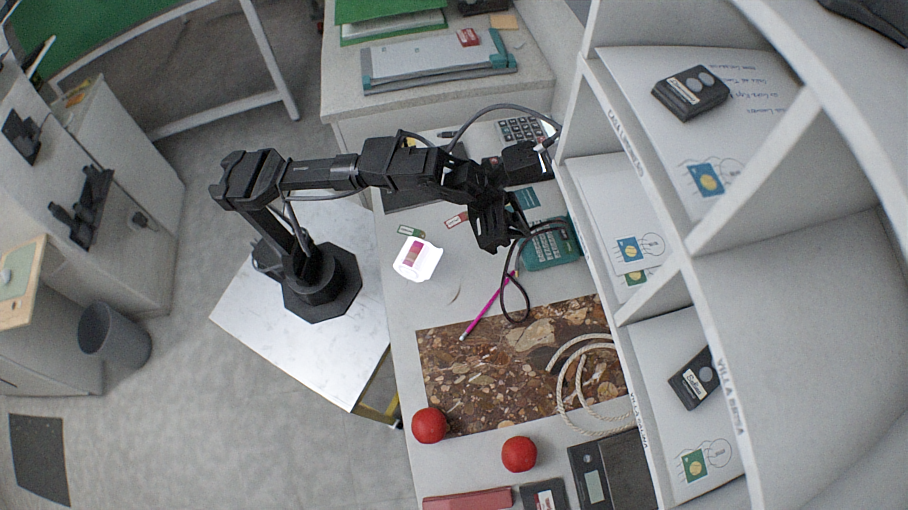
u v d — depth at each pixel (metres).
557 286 0.803
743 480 0.267
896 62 0.117
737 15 0.267
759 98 0.270
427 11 1.113
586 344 0.748
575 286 0.802
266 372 1.522
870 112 0.091
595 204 0.392
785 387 0.187
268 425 1.429
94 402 1.429
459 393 0.717
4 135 0.669
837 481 0.151
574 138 0.395
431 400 0.713
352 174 0.538
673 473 0.282
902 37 0.122
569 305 0.784
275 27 2.586
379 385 1.500
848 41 0.114
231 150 2.049
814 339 0.198
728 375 0.195
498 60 0.956
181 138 2.128
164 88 2.384
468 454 0.670
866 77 0.102
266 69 2.354
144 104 2.329
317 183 0.562
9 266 0.865
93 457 1.306
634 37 0.288
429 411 0.652
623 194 0.397
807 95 0.114
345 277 0.992
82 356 1.373
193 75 2.411
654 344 0.332
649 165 0.256
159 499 1.260
